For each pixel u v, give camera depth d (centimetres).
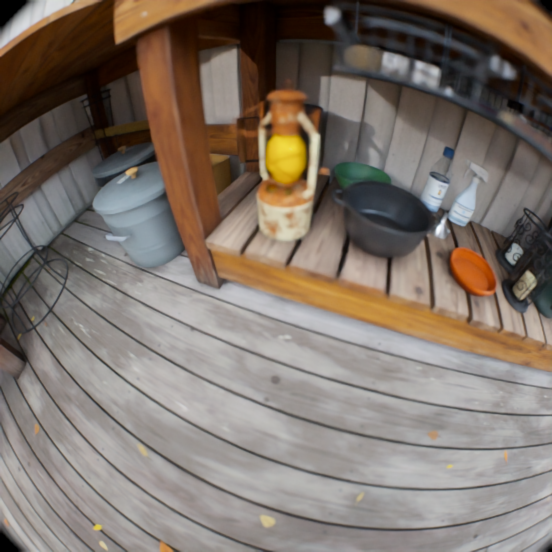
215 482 38.9
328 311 70.6
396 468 40.3
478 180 53.5
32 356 51.1
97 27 19.3
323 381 56.6
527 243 43.9
